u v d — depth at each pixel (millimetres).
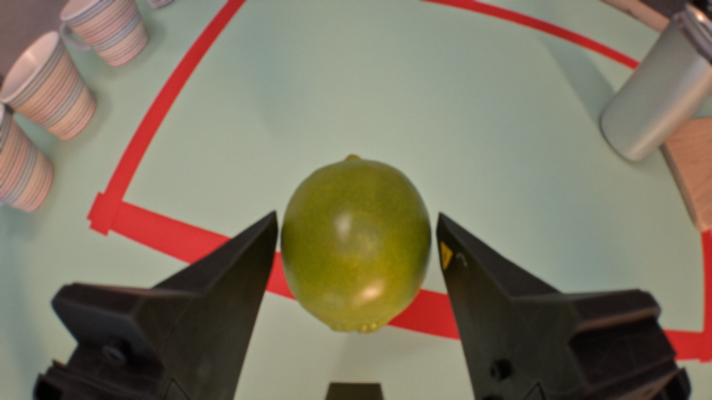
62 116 244
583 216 223
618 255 208
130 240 229
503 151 249
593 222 221
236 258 90
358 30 311
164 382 54
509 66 288
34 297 207
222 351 82
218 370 80
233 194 241
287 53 300
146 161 258
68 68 228
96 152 266
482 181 238
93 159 263
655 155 245
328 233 106
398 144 253
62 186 253
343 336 199
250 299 101
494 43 302
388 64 289
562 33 314
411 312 203
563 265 209
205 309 74
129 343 52
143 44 321
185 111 278
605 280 202
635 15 494
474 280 91
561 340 51
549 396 50
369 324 116
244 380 188
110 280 215
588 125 259
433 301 205
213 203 239
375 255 104
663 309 185
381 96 273
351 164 123
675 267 198
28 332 192
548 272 208
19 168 201
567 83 280
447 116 263
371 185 113
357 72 286
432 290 208
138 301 50
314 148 254
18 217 242
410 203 116
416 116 264
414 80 280
